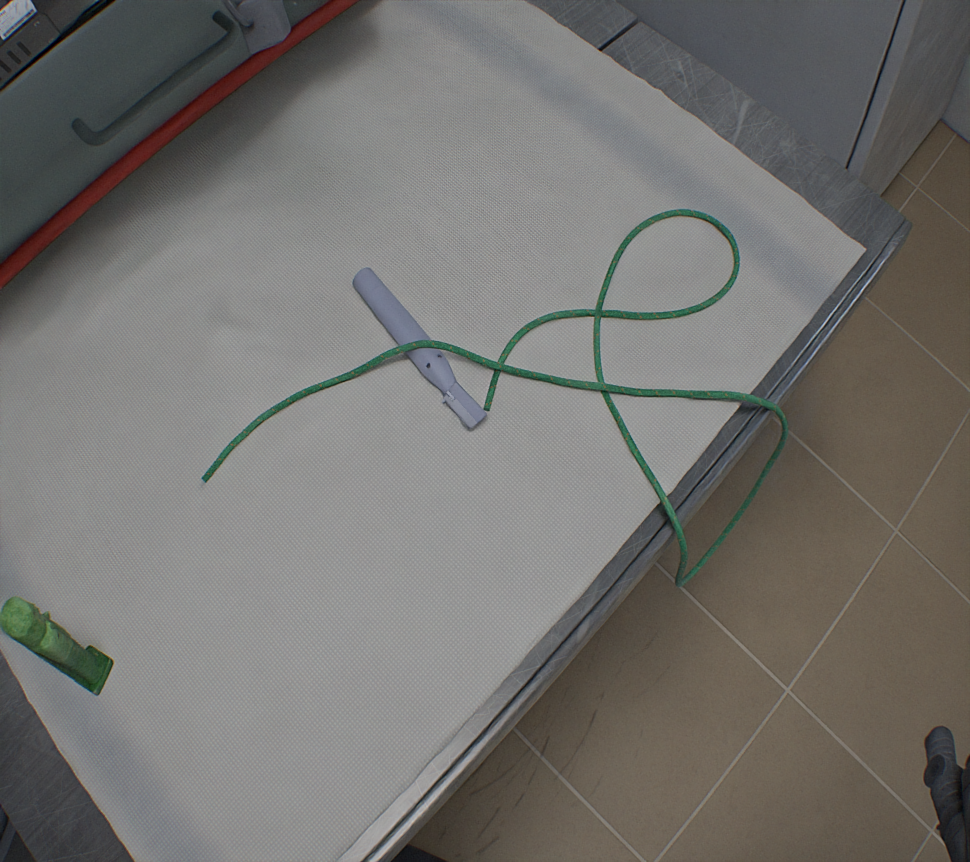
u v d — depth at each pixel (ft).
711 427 2.034
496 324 2.158
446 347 2.049
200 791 1.716
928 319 5.393
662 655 4.569
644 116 2.435
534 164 2.358
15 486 2.001
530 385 2.083
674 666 4.543
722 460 2.005
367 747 1.755
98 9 2.190
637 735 4.402
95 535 1.947
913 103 4.796
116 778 1.723
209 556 1.928
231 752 1.751
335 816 1.694
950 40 4.688
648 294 2.183
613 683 4.517
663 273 2.211
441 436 2.037
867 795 4.209
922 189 5.851
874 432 5.067
